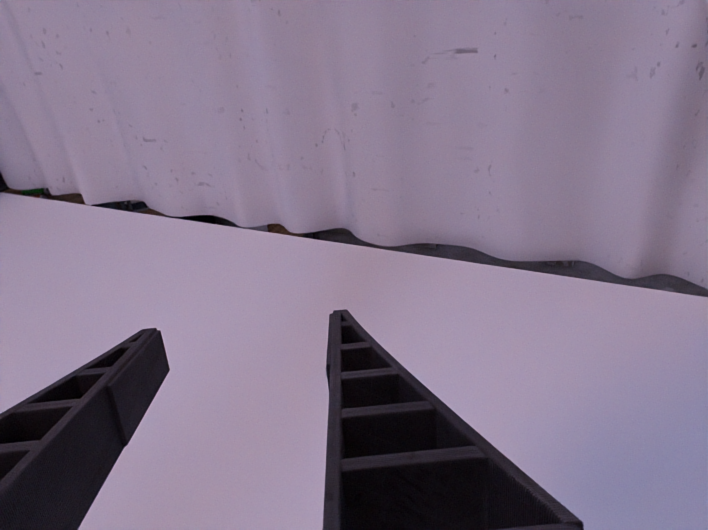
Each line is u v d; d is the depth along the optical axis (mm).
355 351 112
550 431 314
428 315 423
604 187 434
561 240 471
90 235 603
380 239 528
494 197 466
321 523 273
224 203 602
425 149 475
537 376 355
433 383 356
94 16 534
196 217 2169
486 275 469
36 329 446
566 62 390
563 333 392
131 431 113
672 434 306
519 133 423
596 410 325
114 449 106
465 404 337
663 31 355
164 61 537
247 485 296
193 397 361
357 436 87
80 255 560
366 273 487
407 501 74
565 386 345
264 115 518
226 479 301
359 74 449
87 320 452
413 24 419
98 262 544
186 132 576
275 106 495
